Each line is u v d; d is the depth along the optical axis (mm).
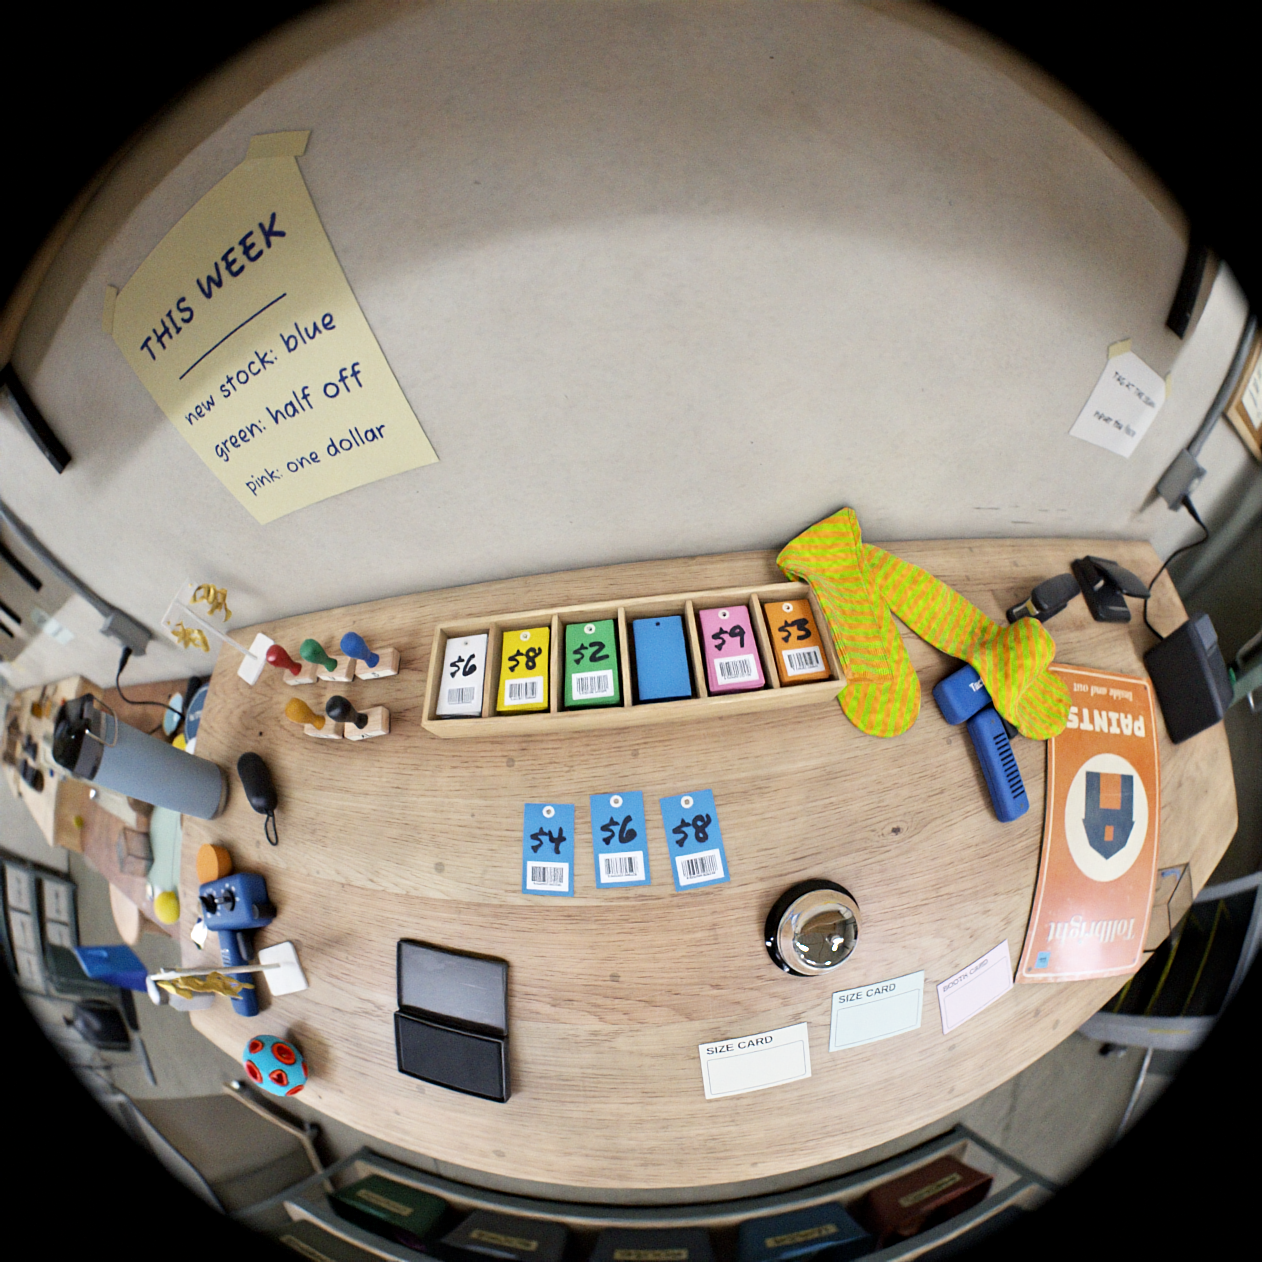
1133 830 186
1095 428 240
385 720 379
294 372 209
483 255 176
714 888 294
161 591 379
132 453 193
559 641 385
